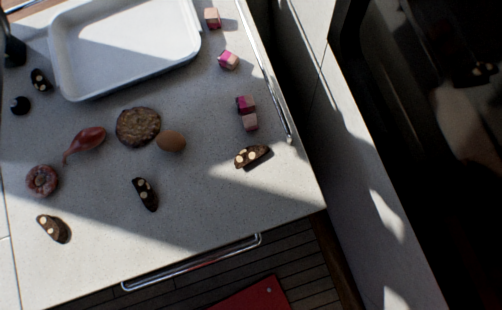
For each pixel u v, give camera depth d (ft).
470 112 1.874
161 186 2.012
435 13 2.119
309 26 2.206
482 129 1.847
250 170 1.968
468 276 1.468
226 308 4.550
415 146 1.701
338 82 2.020
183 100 2.115
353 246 3.582
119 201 2.023
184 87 2.133
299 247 4.644
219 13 2.218
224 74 2.119
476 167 1.812
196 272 4.737
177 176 2.013
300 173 1.930
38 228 2.048
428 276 1.699
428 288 1.762
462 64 2.030
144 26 2.242
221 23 2.200
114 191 2.041
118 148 2.098
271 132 2.002
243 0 2.217
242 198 1.939
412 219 1.600
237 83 2.096
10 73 2.313
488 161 1.808
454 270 1.479
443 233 1.516
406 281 2.111
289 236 4.691
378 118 1.662
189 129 2.068
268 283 4.554
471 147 1.834
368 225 2.573
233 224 1.914
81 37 2.283
